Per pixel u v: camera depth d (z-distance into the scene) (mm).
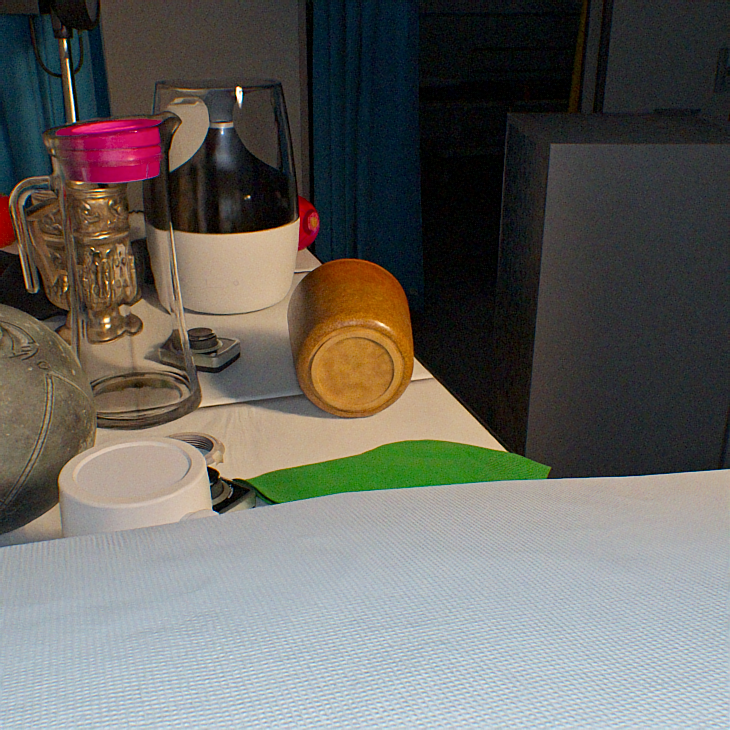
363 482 641
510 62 6022
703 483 304
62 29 1377
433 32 5787
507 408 1998
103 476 478
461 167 6186
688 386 1746
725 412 1768
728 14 2980
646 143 1571
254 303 980
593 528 246
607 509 268
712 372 1735
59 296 892
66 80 1413
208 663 175
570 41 6098
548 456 1802
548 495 281
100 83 1814
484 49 5874
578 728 150
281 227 959
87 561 235
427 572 212
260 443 707
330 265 784
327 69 2615
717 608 192
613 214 1613
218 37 2518
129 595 209
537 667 170
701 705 155
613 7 2846
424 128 6008
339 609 195
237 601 201
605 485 299
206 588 210
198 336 843
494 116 6129
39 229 806
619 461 1808
